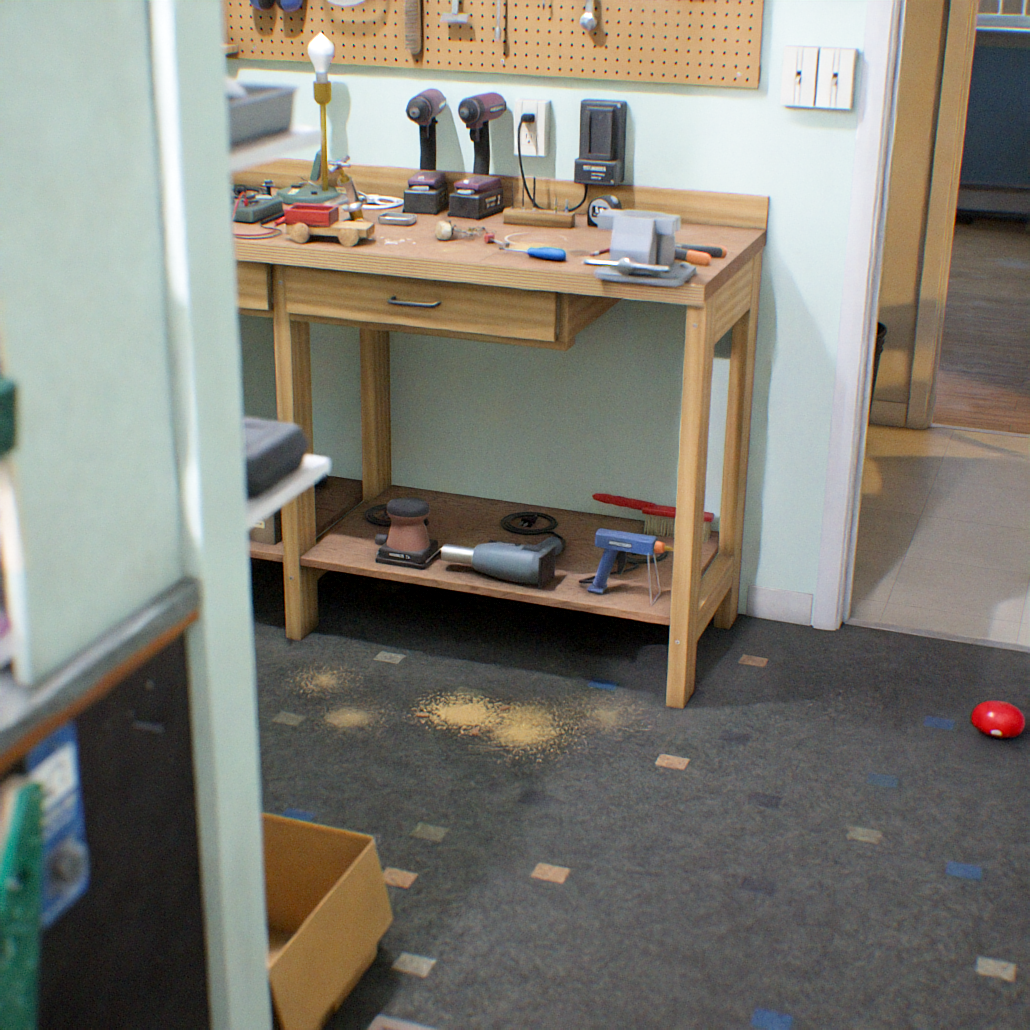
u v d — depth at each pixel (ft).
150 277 5.587
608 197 11.531
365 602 12.867
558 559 12.022
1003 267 23.881
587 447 12.738
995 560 13.817
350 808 10.083
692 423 10.592
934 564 13.720
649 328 12.241
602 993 8.472
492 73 11.993
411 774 10.466
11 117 4.779
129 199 5.404
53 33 4.909
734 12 11.198
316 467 7.004
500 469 13.059
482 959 8.720
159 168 5.570
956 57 15.646
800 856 9.664
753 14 11.160
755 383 12.105
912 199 16.262
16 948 5.161
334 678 11.672
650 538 11.249
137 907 6.067
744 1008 8.377
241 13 12.424
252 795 6.707
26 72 4.815
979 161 26.935
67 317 5.171
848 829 9.938
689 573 10.956
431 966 8.656
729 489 12.115
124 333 5.485
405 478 13.380
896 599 13.057
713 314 10.523
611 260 9.973
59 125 4.998
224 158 5.807
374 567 11.841
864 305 11.607
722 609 12.461
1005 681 11.771
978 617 12.766
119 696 5.748
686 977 8.603
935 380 16.879
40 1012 5.552
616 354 12.399
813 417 12.043
